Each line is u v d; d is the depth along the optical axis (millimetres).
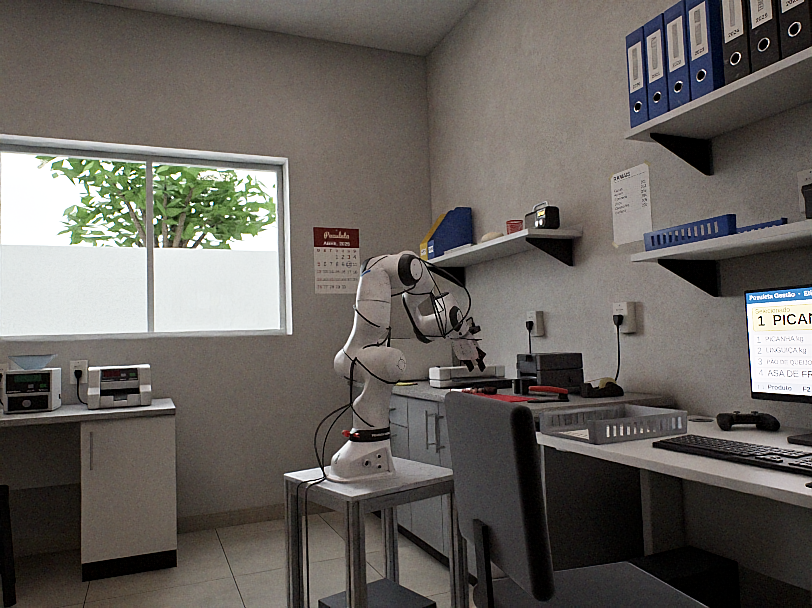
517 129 3217
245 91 3756
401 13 3688
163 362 3472
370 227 4012
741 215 2011
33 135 3299
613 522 2108
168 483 2870
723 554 1877
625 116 2492
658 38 1942
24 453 3142
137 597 2576
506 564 1148
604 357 2620
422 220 4161
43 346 3250
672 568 1758
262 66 3808
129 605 2499
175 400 3483
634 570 1469
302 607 1884
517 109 3215
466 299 3747
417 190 4162
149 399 3021
